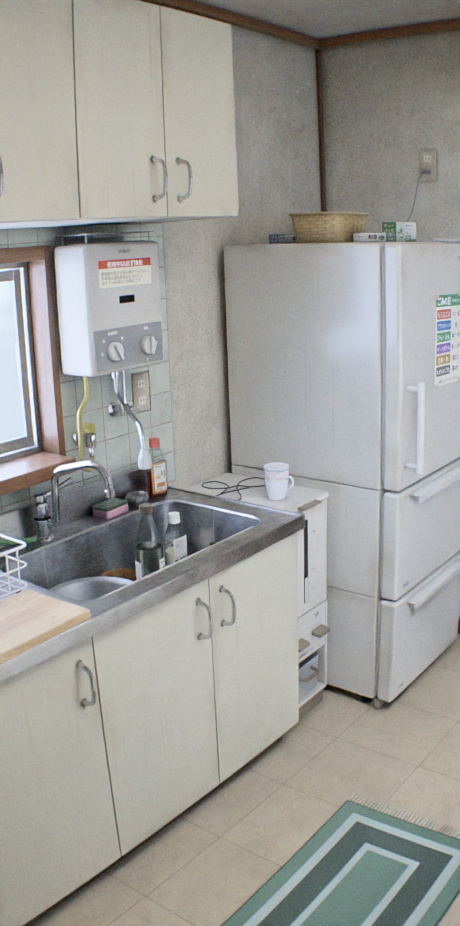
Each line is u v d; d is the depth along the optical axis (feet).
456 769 8.413
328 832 7.543
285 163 10.506
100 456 8.665
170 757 7.241
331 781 8.387
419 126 10.097
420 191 10.345
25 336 8.012
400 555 9.067
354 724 9.442
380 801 7.992
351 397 8.901
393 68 10.086
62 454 8.210
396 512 8.883
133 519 8.570
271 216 10.431
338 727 9.401
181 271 9.255
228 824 7.769
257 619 8.025
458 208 10.072
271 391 9.574
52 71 5.846
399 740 9.050
